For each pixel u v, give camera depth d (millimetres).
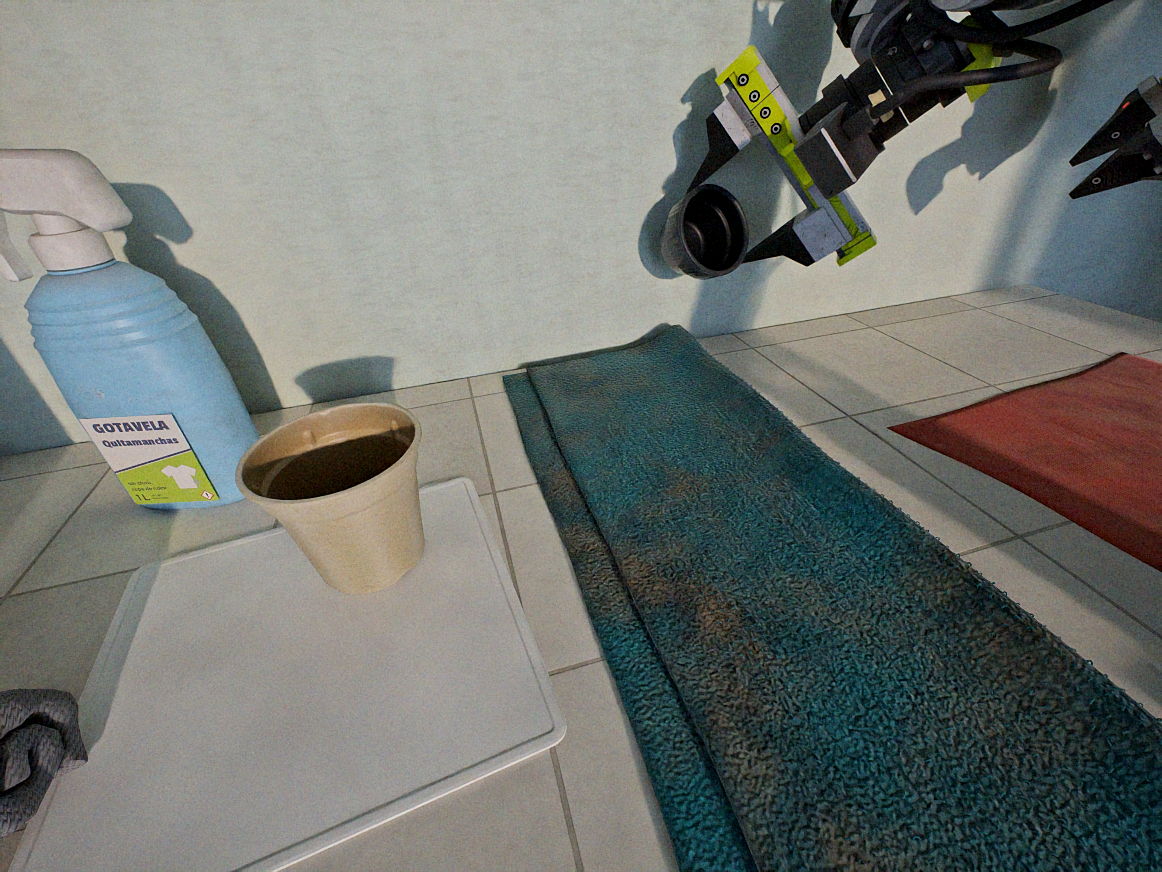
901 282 632
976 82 290
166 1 345
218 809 214
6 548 355
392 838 204
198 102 375
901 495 353
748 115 420
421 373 526
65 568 337
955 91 361
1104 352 510
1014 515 332
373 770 223
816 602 274
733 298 580
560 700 246
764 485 355
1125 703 206
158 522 370
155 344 315
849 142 336
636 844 198
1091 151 497
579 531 333
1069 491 347
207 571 325
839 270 599
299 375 495
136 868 198
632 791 213
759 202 530
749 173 512
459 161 439
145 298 312
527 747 228
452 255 476
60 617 303
